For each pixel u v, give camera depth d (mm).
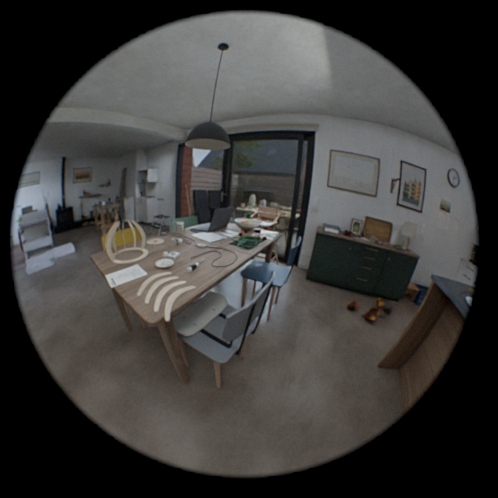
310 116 1970
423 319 616
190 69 1042
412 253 1464
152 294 613
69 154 2708
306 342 1238
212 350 690
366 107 1251
